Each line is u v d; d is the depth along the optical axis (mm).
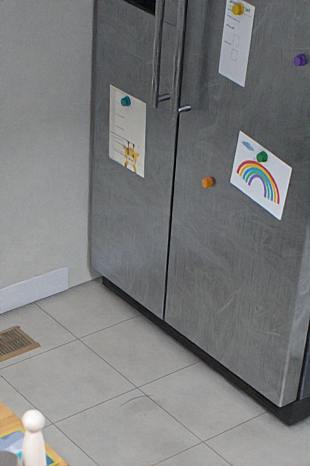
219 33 2991
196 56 3093
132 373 3599
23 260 3765
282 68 2857
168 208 3425
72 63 3481
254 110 2988
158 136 3343
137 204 3543
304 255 3037
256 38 2892
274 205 3053
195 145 3225
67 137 3615
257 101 2968
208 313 3450
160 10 3058
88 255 3932
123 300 3911
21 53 3352
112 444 3333
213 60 3045
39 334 3735
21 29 3311
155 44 3114
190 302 3502
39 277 3834
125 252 3686
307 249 3030
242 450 3341
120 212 3630
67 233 3822
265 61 2895
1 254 3695
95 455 3293
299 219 2997
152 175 3431
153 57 3139
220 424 3427
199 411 3470
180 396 3521
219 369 3591
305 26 2749
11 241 3693
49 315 3821
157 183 3425
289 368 3261
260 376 3357
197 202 3307
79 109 3587
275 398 3337
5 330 3734
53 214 3742
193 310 3504
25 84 3416
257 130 3005
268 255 3143
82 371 3594
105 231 3735
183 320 3564
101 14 3355
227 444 3358
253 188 3095
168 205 3420
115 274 3776
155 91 3192
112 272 3786
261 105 2961
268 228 3104
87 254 3927
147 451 3317
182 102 3205
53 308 3853
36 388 3517
